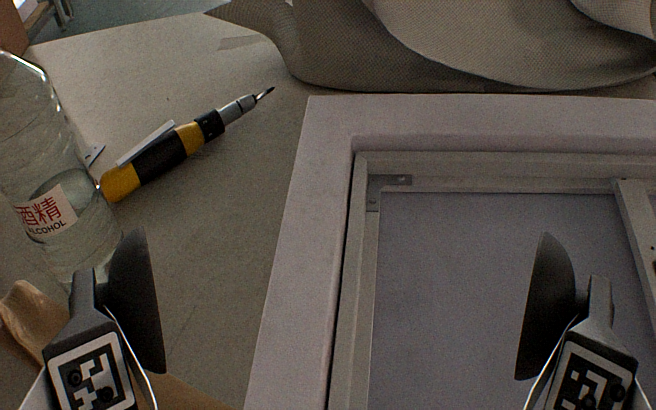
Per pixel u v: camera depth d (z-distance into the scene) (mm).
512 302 431
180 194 636
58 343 103
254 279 537
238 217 598
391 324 435
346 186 489
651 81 675
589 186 493
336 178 488
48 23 2944
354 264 445
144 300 127
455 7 642
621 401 98
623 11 560
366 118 541
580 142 493
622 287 422
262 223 587
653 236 423
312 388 355
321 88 745
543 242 131
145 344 129
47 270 581
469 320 427
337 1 652
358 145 539
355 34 659
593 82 607
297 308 400
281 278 421
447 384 392
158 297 536
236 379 464
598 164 486
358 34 658
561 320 125
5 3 921
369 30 653
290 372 365
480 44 639
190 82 805
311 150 519
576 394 106
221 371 471
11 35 946
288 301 405
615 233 461
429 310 439
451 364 403
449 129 514
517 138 503
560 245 134
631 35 610
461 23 638
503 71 633
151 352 130
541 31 644
